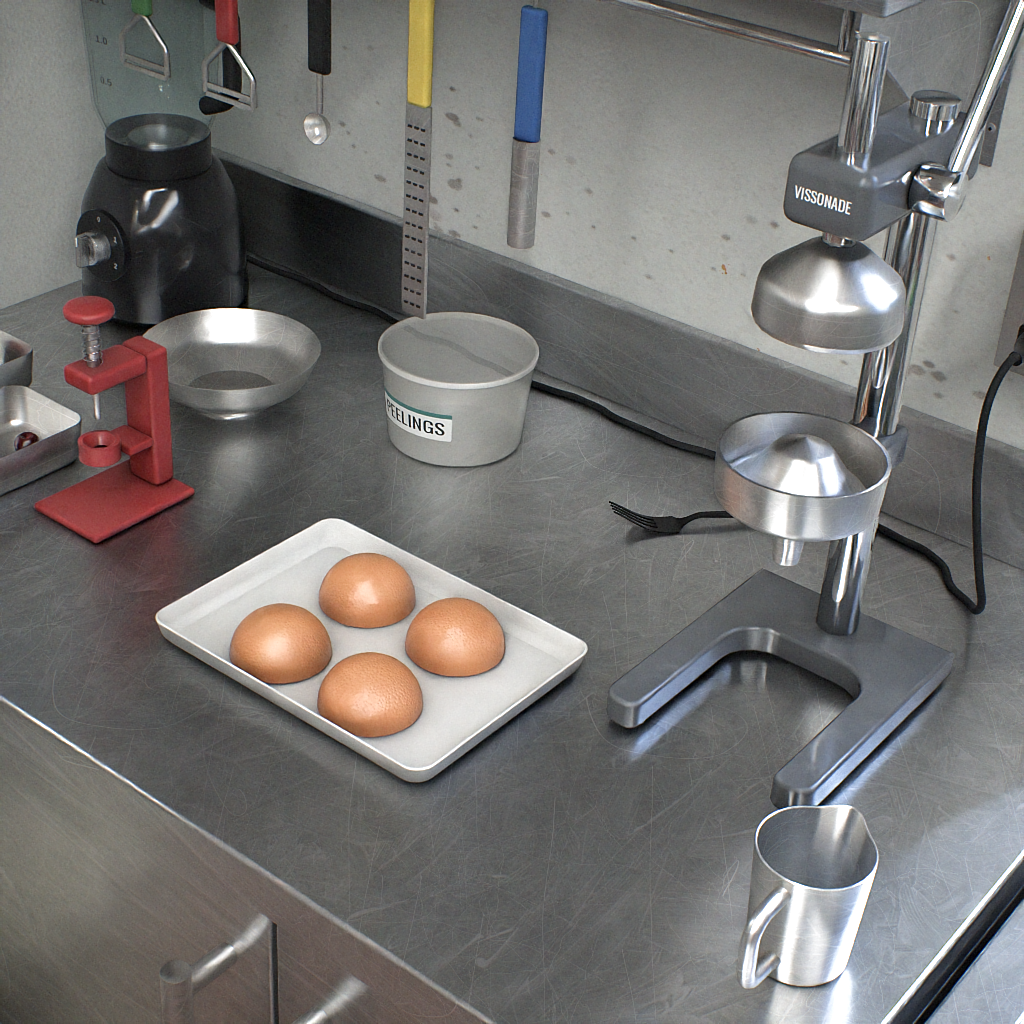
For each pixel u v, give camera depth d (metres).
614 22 1.529
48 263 1.813
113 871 1.314
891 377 1.202
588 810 1.178
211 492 1.497
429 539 1.453
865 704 1.248
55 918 1.409
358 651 1.312
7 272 1.775
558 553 1.445
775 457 1.148
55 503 1.453
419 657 1.294
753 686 1.305
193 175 1.708
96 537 1.415
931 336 1.451
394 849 1.135
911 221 1.142
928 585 1.434
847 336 1.060
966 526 1.478
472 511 1.494
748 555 1.458
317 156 1.828
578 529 1.478
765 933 1.041
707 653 1.297
